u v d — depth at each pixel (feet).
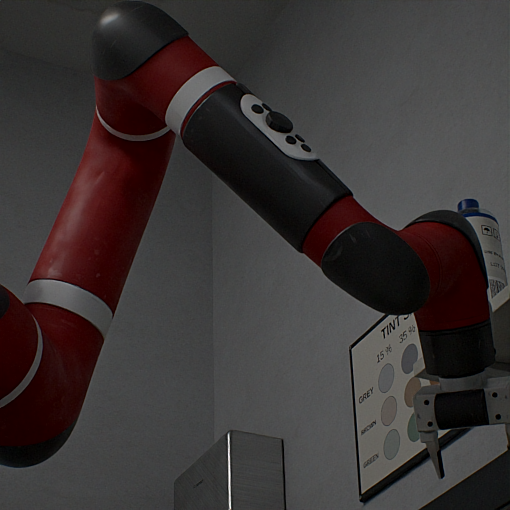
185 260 10.794
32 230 10.265
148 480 9.591
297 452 8.694
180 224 10.965
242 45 11.116
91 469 9.427
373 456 7.690
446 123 7.863
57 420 4.536
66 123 10.972
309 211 4.427
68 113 11.037
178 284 10.636
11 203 10.306
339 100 9.342
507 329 5.906
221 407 10.048
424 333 4.775
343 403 8.264
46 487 9.192
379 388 7.812
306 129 9.762
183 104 4.623
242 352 9.917
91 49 4.845
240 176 4.538
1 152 10.515
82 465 9.411
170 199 11.055
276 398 9.185
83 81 11.296
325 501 8.180
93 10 10.710
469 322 4.702
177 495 9.302
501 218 7.081
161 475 9.661
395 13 8.826
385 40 8.876
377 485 7.572
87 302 4.809
